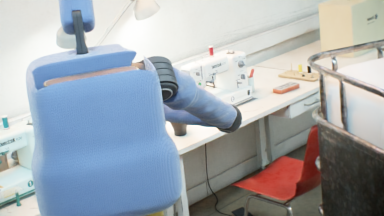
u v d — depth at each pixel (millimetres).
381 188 2406
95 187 2069
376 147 2413
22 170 3003
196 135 3387
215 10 4308
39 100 2010
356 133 2565
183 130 3395
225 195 4408
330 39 4502
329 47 4524
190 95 2449
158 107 2093
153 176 2106
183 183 3328
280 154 4885
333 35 4477
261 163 4586
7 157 3430
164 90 2335
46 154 2049
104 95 2035
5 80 3377
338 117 2668
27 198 2895
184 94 2429
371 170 2446
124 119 2063
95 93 2029
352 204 2617
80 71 2200
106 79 2037
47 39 3513
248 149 4666
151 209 2136
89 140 2052
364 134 2514
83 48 2276
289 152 4954
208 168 4421
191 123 2910
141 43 3934
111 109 2047
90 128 2045
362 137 2531
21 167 3039
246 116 3569
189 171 4307
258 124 4516
